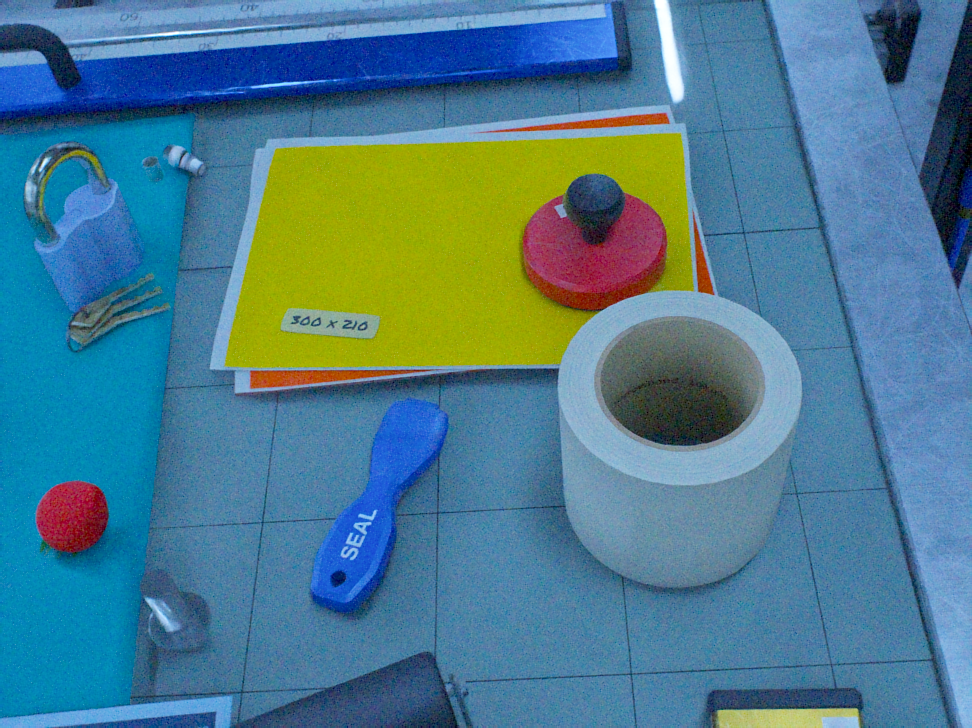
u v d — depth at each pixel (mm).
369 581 605
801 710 546
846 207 760
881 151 788
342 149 824
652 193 772
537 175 791
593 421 550
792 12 887
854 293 715
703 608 608
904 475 635
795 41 866
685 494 532
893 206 757
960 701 557
